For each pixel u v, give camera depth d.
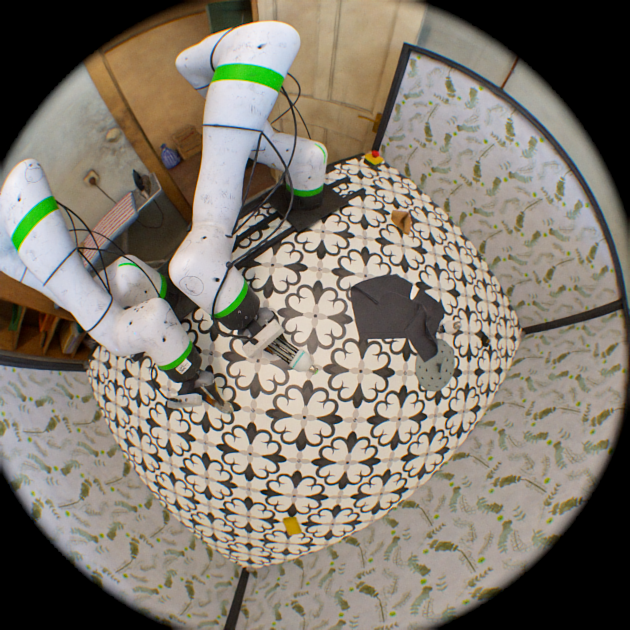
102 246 0.644
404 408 0.550
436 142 0.475
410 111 0.432
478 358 0.582
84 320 0.226
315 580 0.240
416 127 0.484
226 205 0.315
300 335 0.594
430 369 0.567
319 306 0.613
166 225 1.276
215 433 0.526
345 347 0.589
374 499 0.476
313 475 0.503
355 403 0.555
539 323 0.484
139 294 0.412
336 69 0.441
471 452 0.433
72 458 0.209
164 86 0.735
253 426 0.536
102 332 0.264
